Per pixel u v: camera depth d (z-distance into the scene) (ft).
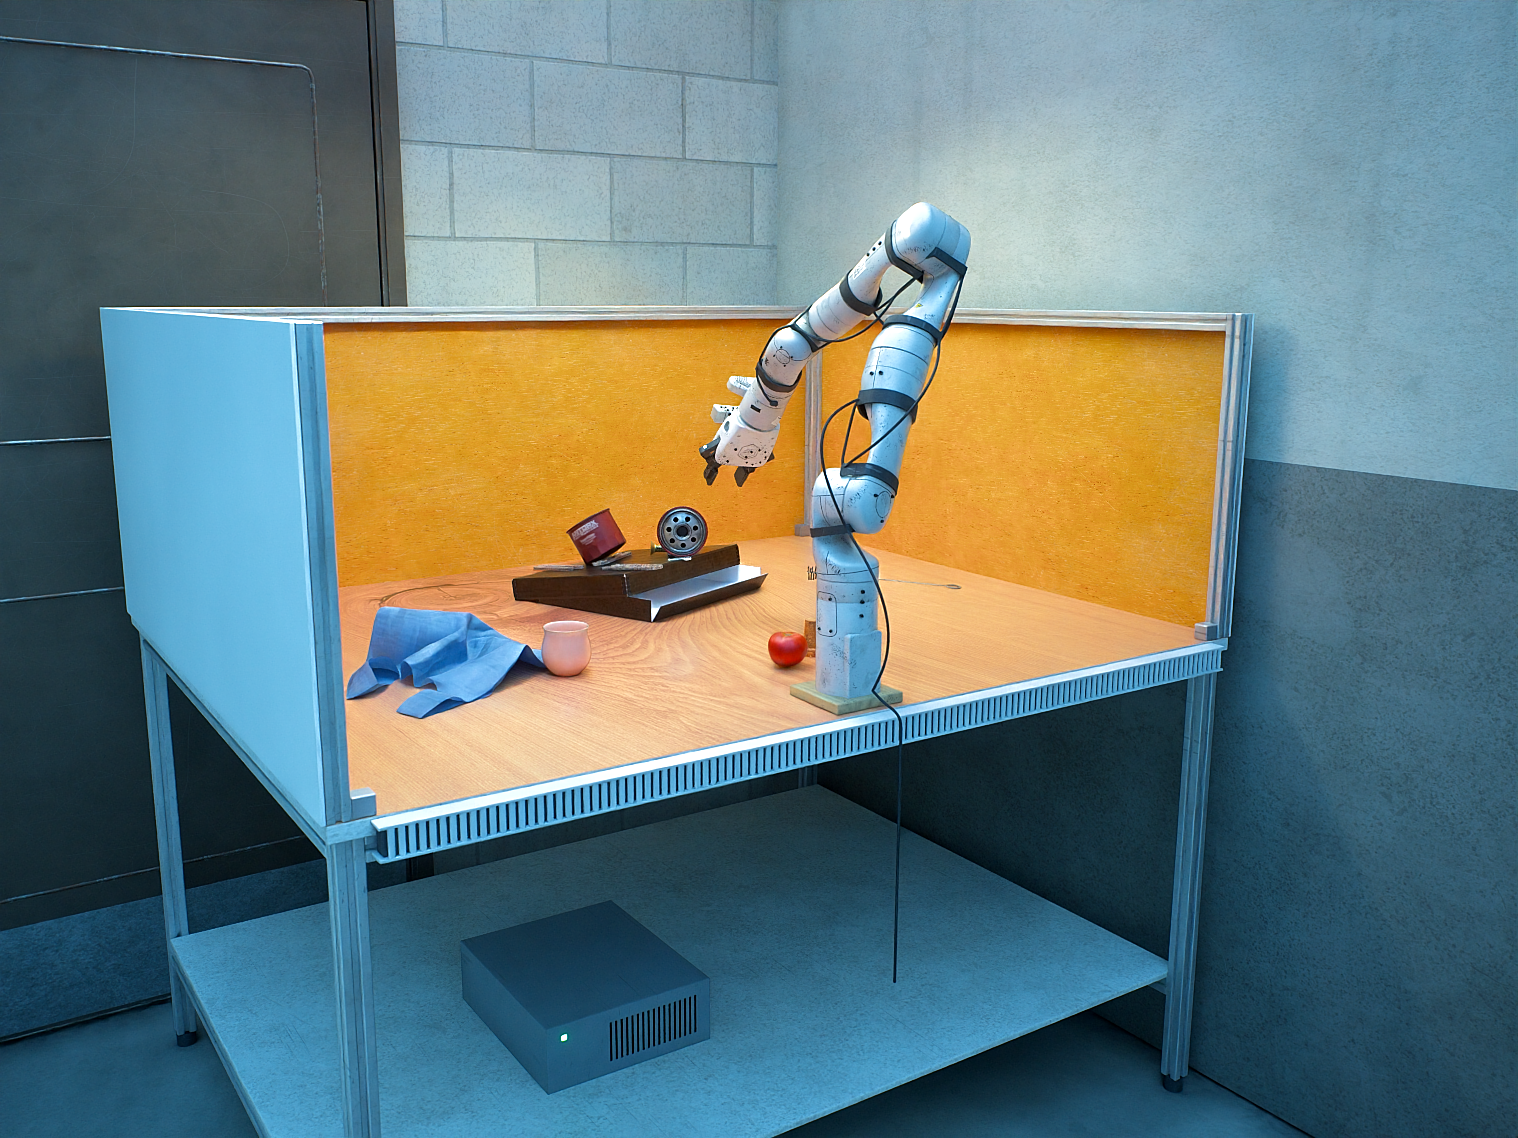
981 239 9.471
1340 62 7.143
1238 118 7.683
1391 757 7.332
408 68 9.511
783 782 12.295
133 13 8.357
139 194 8.542
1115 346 8.410
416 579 9.428
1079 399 8.703
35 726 8.716
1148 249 8.298
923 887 9.583
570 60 10.174
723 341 10.514
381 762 5.774
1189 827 8.140
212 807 9.437
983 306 9.526
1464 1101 7.200
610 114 10.429
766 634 7.955
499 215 10.064
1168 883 8.710
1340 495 7.414
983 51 9.261
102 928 9.154
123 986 9.295
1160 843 8.729
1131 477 8.416
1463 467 6.836
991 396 9.371
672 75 10.670
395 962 8.484
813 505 6.458
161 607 7.407
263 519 5.301
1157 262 8.253
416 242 9.748
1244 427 7.697
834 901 9.357
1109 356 8.459
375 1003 7.995
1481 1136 7.143
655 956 7.792
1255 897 8.165
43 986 9.003
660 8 10.516
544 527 9.933
